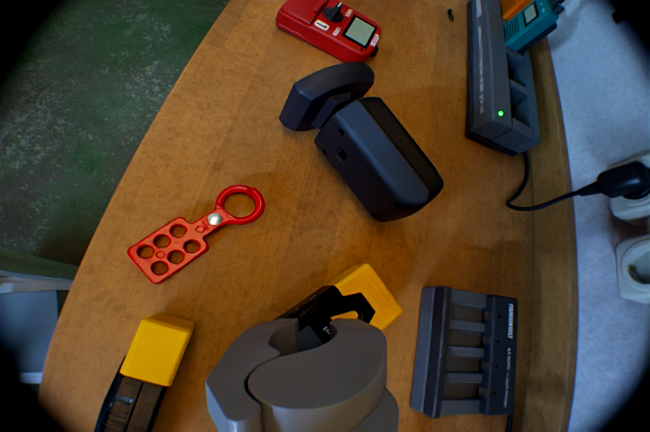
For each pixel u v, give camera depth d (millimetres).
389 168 248
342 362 122
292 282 270
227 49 315
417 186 245
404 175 246
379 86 375
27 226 900
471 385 278
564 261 343
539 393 308
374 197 274
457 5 506
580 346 306
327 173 314
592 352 291
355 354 129
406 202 250
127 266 229
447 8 490
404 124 371
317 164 313
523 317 353
